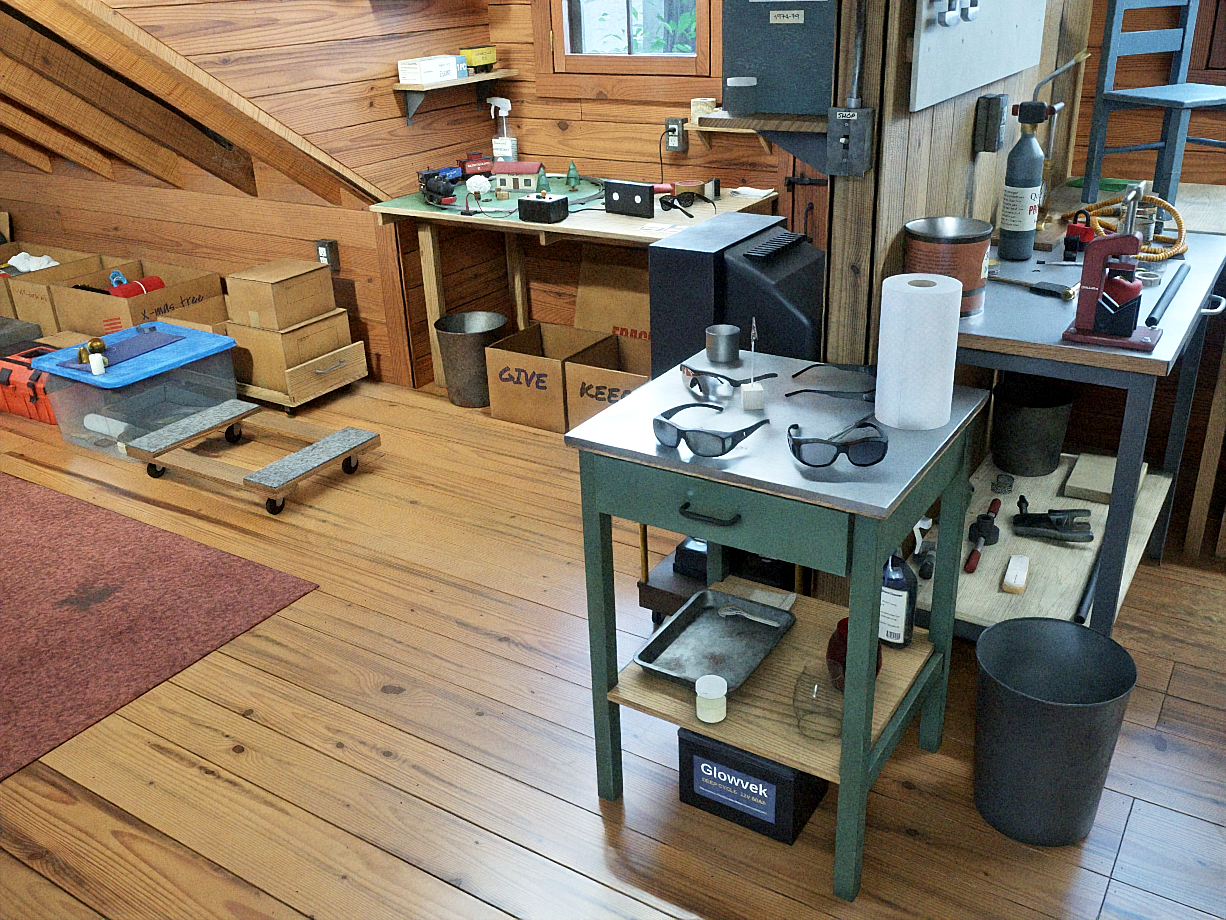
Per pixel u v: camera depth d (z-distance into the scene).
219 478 3.364
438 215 3.722
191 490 3.527
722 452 1.727
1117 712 1.880
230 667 2.620
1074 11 2.943
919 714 2.364
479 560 3.044
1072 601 2.279
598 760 2.128
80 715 2.461
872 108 1.902
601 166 4.198
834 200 2.006
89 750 2.357
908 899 1.907
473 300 4.485
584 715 2.403
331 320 4.109
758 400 1.910
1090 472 2.753
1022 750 1.924
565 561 3.021
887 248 2.045
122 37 3.040
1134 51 2.818
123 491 3.538
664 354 2.404
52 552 3.166
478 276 4.477
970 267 2.029
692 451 1.750
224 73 3.295
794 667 2.093
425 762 2.282
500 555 3.065
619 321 4.288
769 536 1.695
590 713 2.409
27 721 2.448
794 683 2.047
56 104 4.099
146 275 4.849
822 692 2.019
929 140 2.128
